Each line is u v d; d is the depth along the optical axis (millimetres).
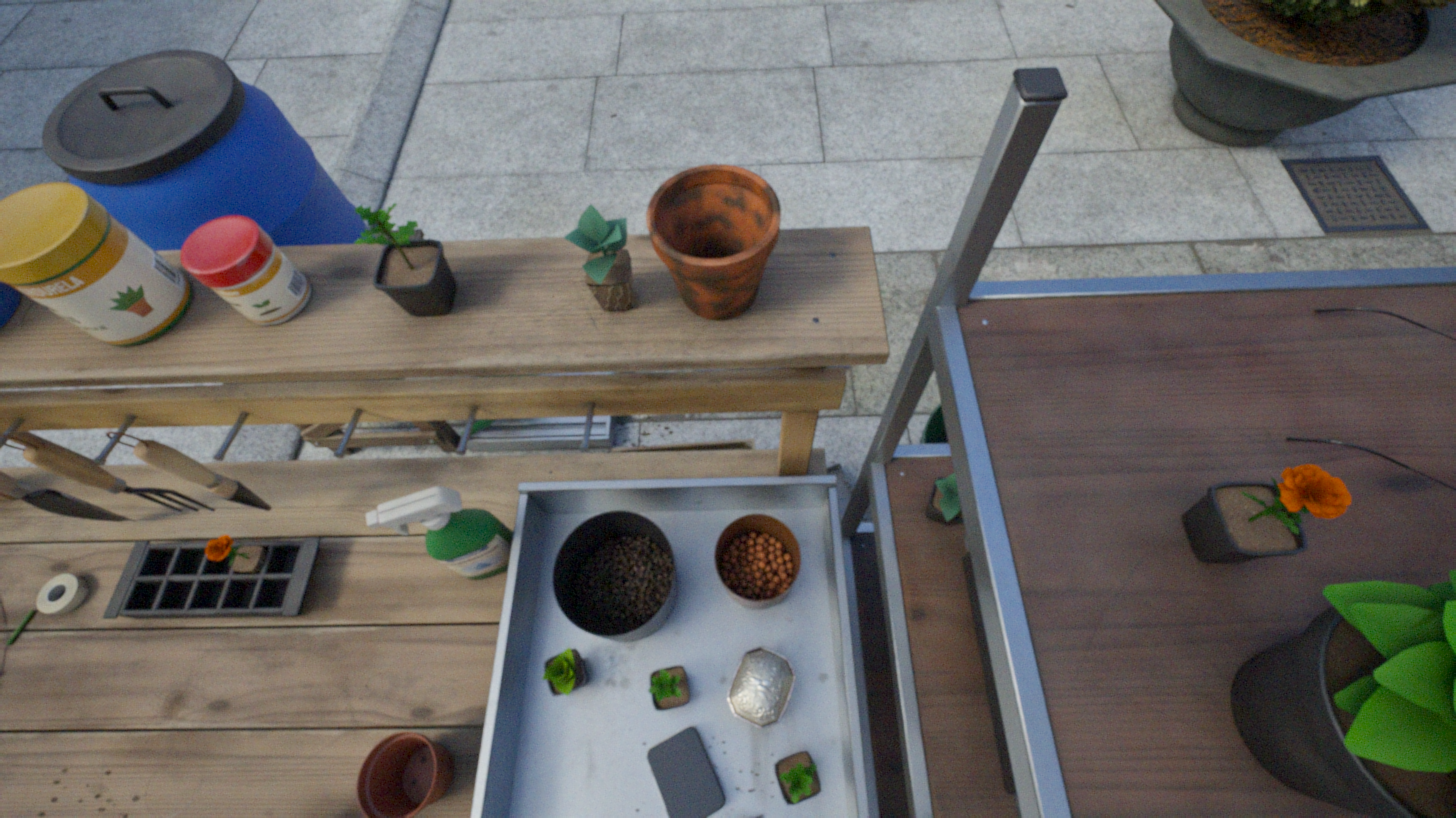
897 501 892
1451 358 545
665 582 945
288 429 2056
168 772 875
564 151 2685
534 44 3052
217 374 546
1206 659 441
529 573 936
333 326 563
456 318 561
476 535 860
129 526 1050
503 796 817
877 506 886
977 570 497
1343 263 2241
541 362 536
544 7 3198
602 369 544
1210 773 409
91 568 1018
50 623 979
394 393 723
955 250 533
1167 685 435
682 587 963
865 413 2040
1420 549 470
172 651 952
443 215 2535
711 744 862
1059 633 453
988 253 524
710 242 555
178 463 807
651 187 2561
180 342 561
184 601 983
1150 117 2633
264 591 961
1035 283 596
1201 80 2322
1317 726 339
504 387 721
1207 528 456
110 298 519
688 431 2032
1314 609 454
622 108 2801
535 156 2677
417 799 844
